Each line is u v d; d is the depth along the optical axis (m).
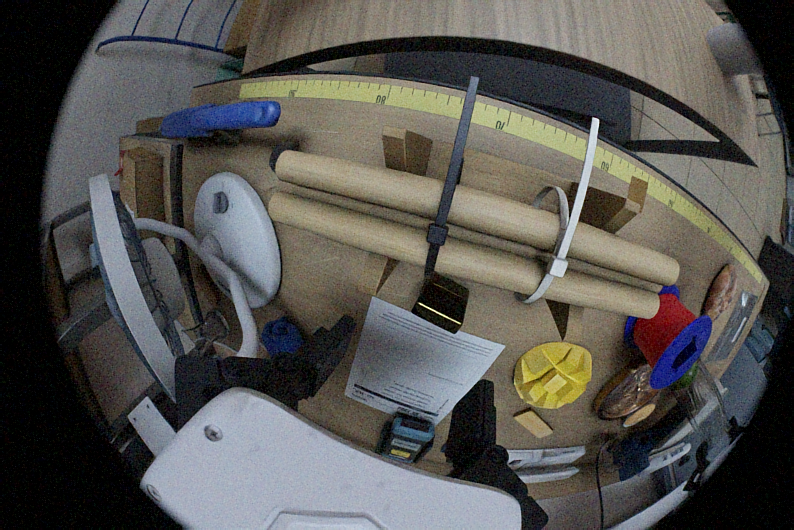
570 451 0.271
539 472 0.259
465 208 0.117
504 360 0.243
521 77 0.657
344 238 0.135
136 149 0.271
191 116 0.167
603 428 0.259
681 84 0.150
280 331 0.252
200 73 0.801
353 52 0.268
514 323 0.227
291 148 0.206
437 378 0.267
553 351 0.215
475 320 0.234
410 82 0.185
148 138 0.315
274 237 0.245
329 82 0.195
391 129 0.110
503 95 0.688
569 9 0.170
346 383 0.306
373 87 0.191
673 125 0.705
